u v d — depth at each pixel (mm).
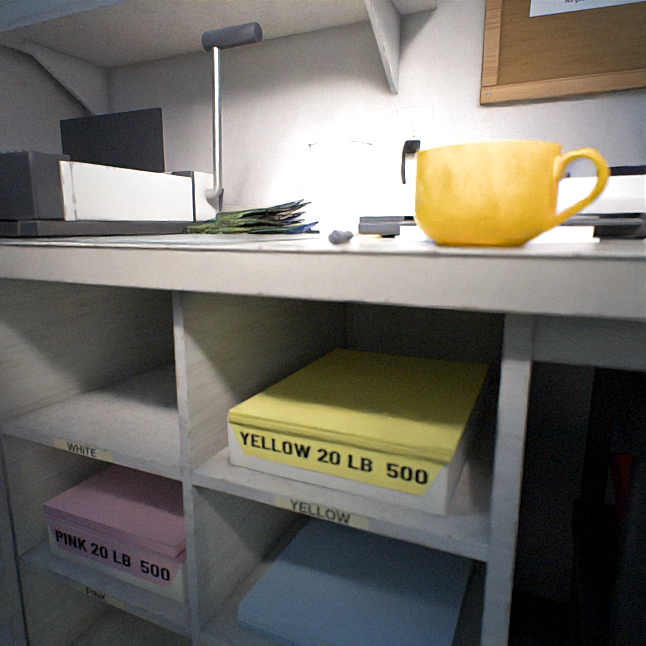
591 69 889
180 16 1020
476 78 979
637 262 273
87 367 721
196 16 1020
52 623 699
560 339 337
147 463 512
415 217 371
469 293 314
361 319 840
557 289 292
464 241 345
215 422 520
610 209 520
